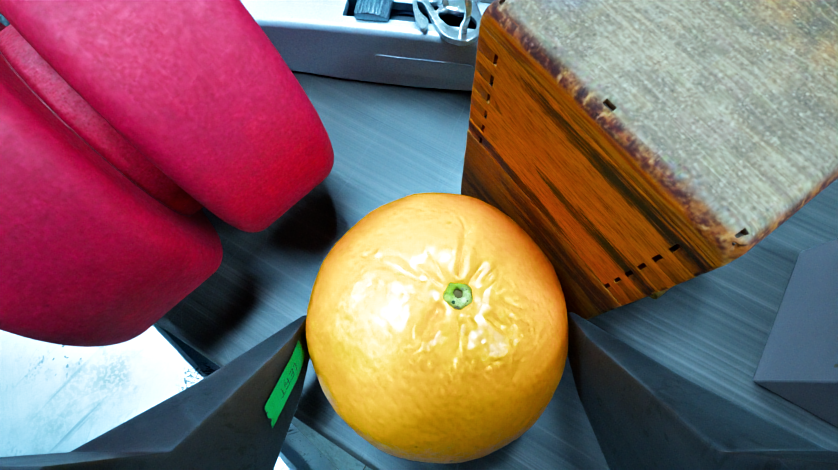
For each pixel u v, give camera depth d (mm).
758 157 67
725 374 142
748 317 148
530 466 136
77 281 93
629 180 74
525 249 112
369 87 182
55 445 184
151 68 86
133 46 84
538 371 102
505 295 102
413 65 166
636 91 72
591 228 95
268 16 159
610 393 97
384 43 158
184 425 76
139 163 104
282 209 128
